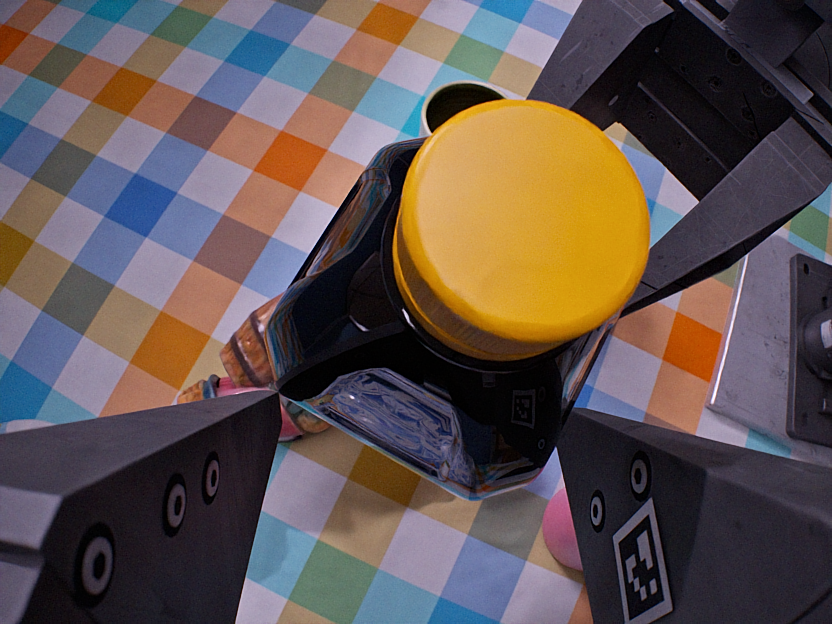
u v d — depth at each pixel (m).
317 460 0.438
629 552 0.088
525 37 0.601
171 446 0.066
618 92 0.207
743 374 0.479
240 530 0.099
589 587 0.104
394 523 0.428
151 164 0.509
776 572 0.051
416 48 0.581
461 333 0.066
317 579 0.409
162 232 0.488
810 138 0.161
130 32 0.562
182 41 0.561
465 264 0.060
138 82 0.540
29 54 0.544
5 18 0.561
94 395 0.437
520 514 0.438
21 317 0.451
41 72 0.537
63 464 0.051
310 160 0.524
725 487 0.063
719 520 0.063
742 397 0.472
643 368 0.487
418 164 0.062
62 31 0.558
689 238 0.175
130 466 0.054
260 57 0.561
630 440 0.093
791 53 0.160
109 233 0.483
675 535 0.074
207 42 0.563
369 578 0.413
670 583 0.073
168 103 0.533
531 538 0.432
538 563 0.426
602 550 0.100
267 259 0.488
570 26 0.182
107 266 0.473
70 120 0.519
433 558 0.422
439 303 0.062
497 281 0.060
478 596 0.415
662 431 0.099
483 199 0.061
